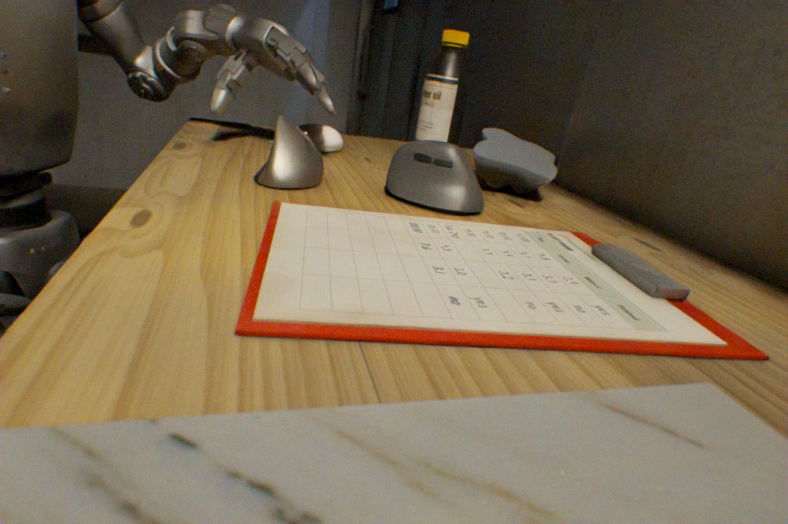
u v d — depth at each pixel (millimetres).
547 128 812
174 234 343
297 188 498
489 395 223
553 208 605
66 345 210
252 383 205
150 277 278
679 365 277
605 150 678
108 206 2385
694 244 539
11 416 169
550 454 192
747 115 486
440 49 1288
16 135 514
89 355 206
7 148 509
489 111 1012
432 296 300
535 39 855
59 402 179
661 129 587
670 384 257
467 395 220
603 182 680
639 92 622
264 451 171
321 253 337
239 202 433
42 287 597
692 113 546
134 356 210
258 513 148
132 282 270
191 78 728
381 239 383
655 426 219
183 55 666
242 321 242
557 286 347
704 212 528
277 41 574
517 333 273
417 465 176
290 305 262
